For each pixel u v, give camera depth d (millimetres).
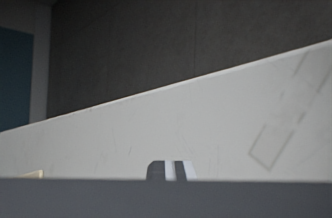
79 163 287
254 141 150
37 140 372
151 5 1517
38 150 368
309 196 59
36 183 68
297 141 134
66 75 2228
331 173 123
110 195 62
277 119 142
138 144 220
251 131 152
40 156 362
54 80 2390
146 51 1530
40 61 2461
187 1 1329
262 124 147
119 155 238
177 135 191
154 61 1479
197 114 179
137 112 223
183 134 187
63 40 2298
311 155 130
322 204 56
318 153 128
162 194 61
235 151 158
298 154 134
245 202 58
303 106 133
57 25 2398
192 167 119
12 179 70
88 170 274
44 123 358
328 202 57
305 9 942
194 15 1294
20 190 65
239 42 1117
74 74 2129
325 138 126
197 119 179
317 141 128
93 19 1961
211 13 1224
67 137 309
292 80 137
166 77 1408
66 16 2278
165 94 201
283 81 141
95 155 266
